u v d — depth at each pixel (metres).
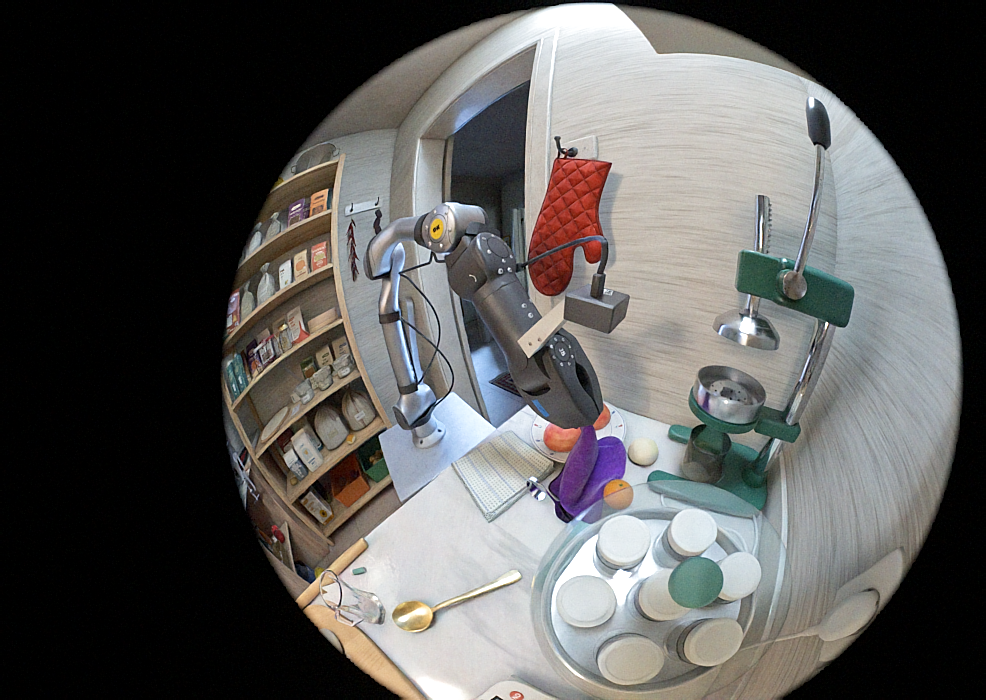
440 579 0.195
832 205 0.140
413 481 0.376
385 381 1.245
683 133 0.214
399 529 0.244
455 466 0.379
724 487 0.327
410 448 0.458
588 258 0.377
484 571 0.226
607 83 0.186
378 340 1.132
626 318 0.454
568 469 0.324
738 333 0.228
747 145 0.173
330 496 0.719
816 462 0.197
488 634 0.139
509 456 0.423
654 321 0.426
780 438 0.262
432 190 0.686
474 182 2.140
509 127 1.073
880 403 0.092
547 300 0.518
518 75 0.244
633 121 0.235
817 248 0.200
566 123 0.282
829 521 0.117
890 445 0.064
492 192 2.474
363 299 0.941
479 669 0.082
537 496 0.352
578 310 0.171
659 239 0.347
